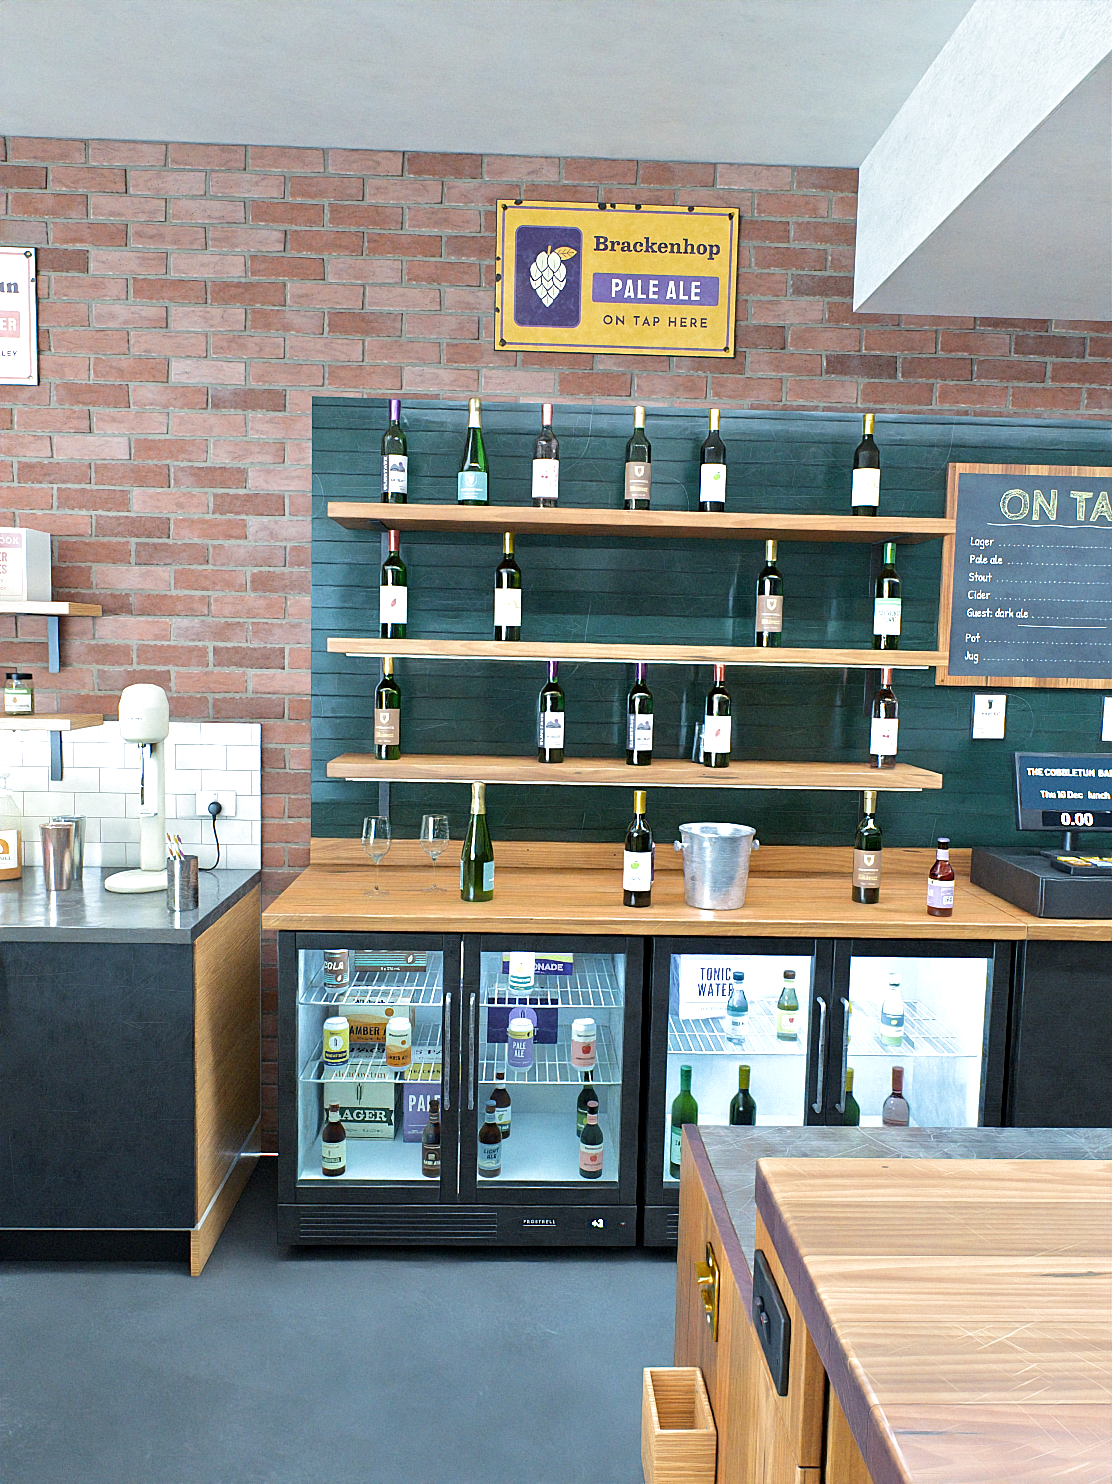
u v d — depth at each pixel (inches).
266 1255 110.50
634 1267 109.85
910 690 129.38
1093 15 72.77
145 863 121.43
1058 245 103.89
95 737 126.63
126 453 124.39
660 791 129.50
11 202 121.51
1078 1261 35.76
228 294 123.18
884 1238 36.91
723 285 124.62
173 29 99.31
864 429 119.87
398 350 124.37
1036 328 126.41
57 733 126.14
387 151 122.39
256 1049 128.51
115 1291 103.82
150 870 121.59
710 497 118.90
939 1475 26.26
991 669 128.56
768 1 92.99
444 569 126.35
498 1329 99.35
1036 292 117.30
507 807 129.08
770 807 130.10
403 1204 109.10
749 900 114.82
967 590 127.63
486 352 124.71
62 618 125.81
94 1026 103.29
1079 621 128.39
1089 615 128.36
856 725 129.55
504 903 110.96
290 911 105.64
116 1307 101.33
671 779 117.39
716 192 123.88
